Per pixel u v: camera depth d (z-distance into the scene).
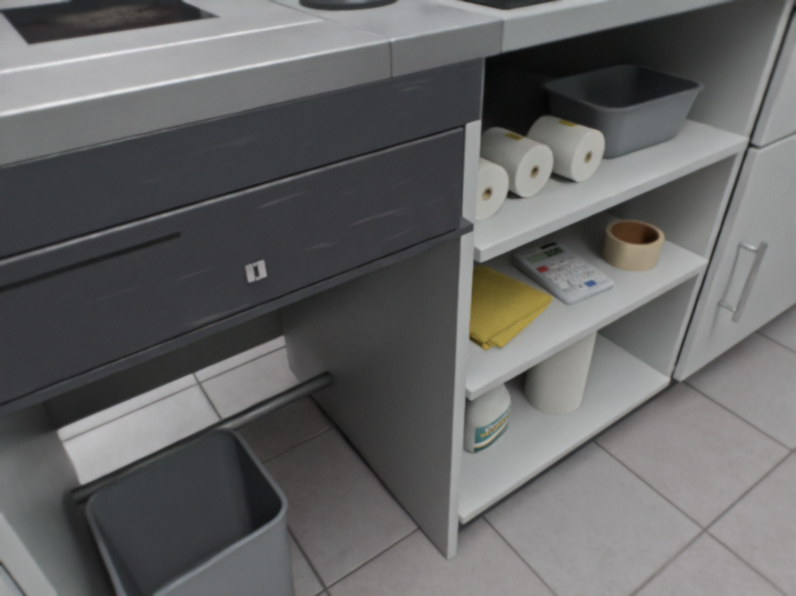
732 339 1.283
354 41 0.465
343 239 0.533
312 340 1.212
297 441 1.251
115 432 1.282
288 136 0.457
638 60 1.021
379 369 0.978
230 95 0.416
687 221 1.053
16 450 0.669
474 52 0.521
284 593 0.919
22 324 0.407
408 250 0.589
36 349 0.420
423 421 0.908
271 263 0.501
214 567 0.774
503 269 1.034
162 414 1.321
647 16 0.630
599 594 0.979
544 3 0.569
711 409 1.298
